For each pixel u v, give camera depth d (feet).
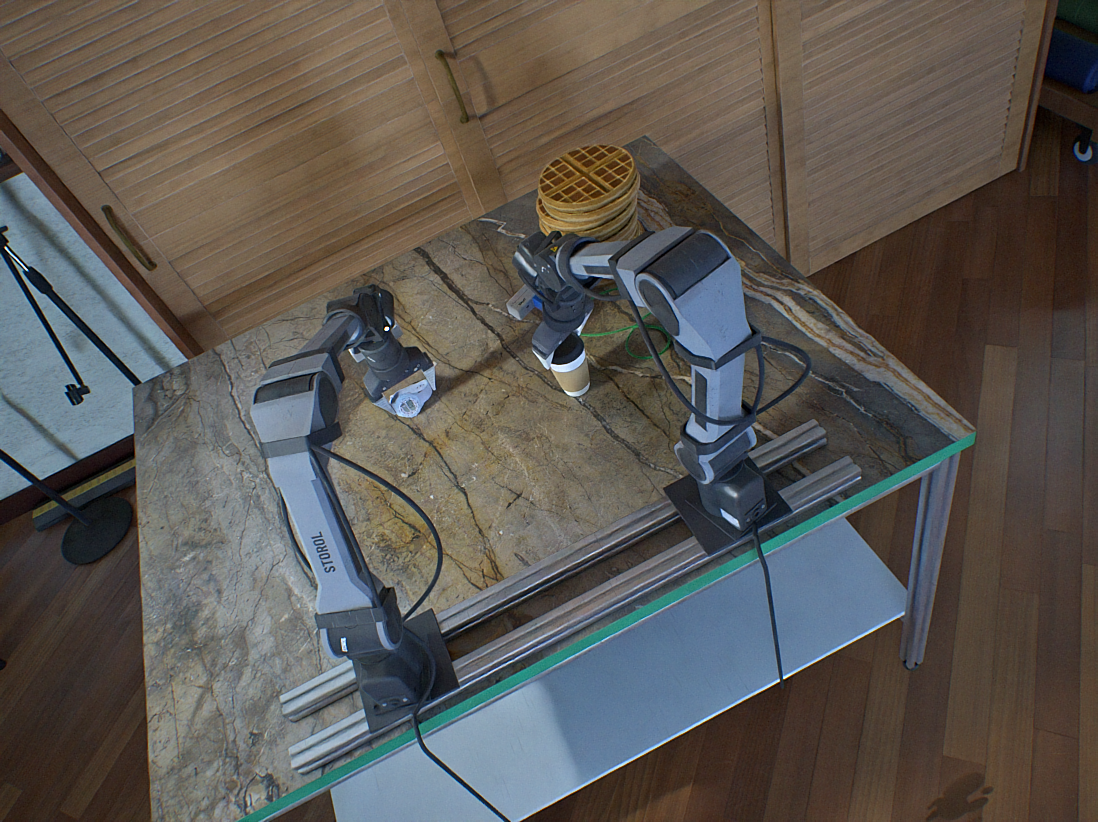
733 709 5.799
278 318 5.699
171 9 4.898
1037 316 7.189
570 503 4.016
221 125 5.405
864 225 8.110
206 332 6.326
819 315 4.335
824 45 6.587
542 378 4.612
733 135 6.919
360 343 3.916
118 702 7.317
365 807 5.322
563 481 4.113
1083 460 6.241
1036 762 5.090
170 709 3.906
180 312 6.137
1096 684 5.268
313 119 5.613
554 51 5.831
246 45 5.167
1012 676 5.434
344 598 3.150
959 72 7.294
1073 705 5.230
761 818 5.317
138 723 7.117
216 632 4.120
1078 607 5.590
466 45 5.609
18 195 7.223
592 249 3.144
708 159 6.969
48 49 4.794
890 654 5.738
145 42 4.950
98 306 8.143
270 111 5.475
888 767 5.299
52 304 7.957
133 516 8.805
